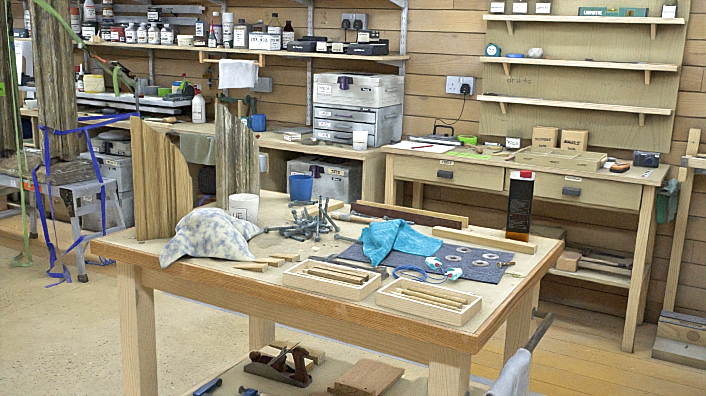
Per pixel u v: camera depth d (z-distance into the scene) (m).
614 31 3.145
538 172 3.090
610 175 2.927
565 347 3.100
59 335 3.074
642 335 3.247
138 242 1.852
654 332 3.284
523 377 1.656
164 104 4.194
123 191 4.379
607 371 2.891
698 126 3.109
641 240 2.942
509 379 1.553
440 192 3.805
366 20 3.800
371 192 3.543
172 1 4.478
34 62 3.597
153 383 1.995
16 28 4.880
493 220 3.684
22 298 3.467
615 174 2.932
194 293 1.801
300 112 4.158
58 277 3.757
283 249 1.829
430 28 3.644
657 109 3.035
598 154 3.180
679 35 3.019
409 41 3.718
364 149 3.506
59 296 3.505
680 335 3.084
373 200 3.577
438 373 1.453
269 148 3.856
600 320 3.403
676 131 3.158
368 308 1.462
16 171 3.842
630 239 3.354
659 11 3.038
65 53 3.653
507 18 3.279
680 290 3.287
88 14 4.591
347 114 3.619
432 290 1.522
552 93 3.337
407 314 1.437
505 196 3.625
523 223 1.896
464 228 2.071
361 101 3.565
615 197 2.947
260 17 4.164
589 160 3.089
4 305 3.376
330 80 3.632
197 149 3.866
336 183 3.665
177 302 3.473
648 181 2.857
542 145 3.329
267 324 2.476
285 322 1.667
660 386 2.780
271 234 1.956
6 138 3.982
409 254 1.804
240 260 1.725
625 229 3.360
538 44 3.324
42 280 3.712
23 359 2.849
